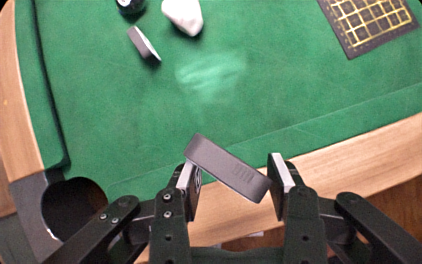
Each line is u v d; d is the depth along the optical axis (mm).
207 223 315
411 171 288
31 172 336
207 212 314
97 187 519
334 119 294
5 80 334
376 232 64
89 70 361
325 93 332
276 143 302
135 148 360
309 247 57
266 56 337
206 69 345
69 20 361
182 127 352
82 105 365
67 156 362
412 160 287
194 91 348
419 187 1062
